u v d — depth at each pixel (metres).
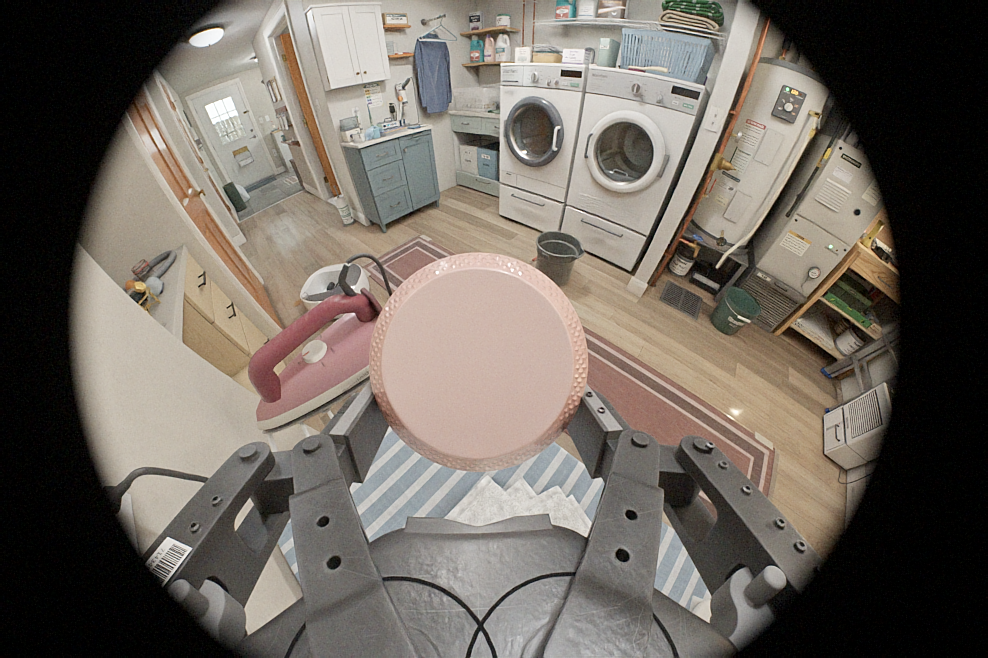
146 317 0.294
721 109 0.781
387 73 1.650
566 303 0.091
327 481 0.051
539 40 1.757
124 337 0.220
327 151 2.064
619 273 1.902
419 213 2.618
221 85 2.765
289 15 1.121
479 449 0.079
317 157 2.683
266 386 0.295
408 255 2.092
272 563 0.231
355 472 0.073
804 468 0.850
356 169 1.942
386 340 0.083
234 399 0.457
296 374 0.331
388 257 2.086
